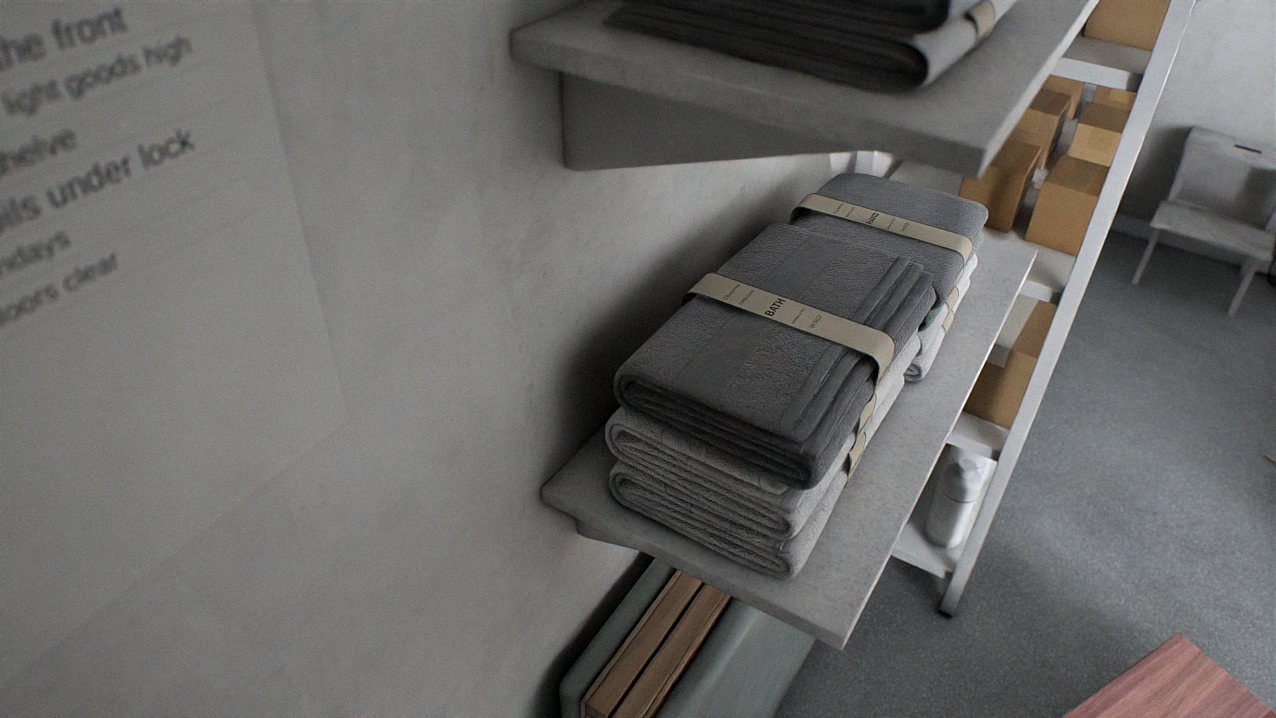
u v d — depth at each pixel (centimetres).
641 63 61.2
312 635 70.8
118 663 54.3
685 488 87.3
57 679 50.6
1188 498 236.2
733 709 135.3
